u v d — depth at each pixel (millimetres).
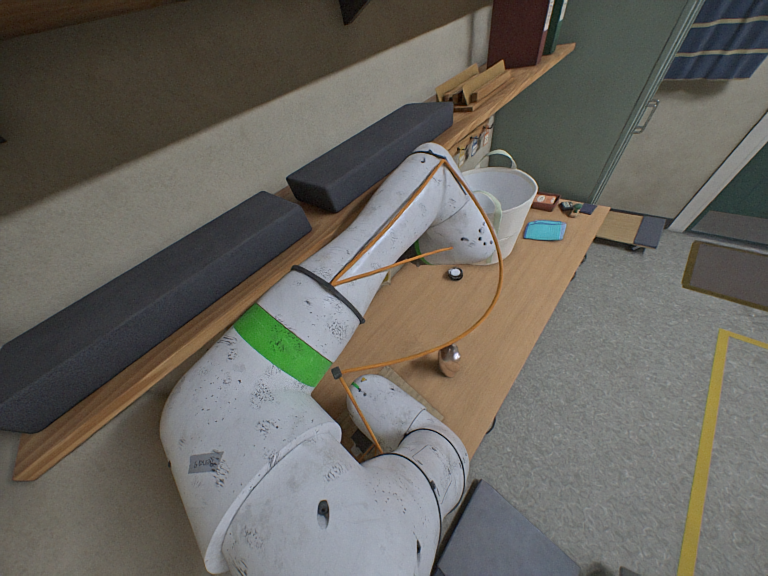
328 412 802
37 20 264
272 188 579
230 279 355
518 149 1247
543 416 1347
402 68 705
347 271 280
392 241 319
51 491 286
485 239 407
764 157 1455
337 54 560
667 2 723
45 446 262
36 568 233
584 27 855
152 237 457
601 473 1152
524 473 1213
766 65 1271
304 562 136
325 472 175
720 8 1205
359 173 444
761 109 1360
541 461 1228
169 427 207
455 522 1156
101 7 288
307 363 247
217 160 480
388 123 564
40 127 326
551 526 1081
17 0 214
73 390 278
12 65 295
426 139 547
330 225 428
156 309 304
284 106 525
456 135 565
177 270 338
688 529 992
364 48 599
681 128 1588
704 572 920
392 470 225
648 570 951
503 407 1418
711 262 1697
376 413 526
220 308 347
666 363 1378
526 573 976
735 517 985
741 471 1060
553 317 1702
